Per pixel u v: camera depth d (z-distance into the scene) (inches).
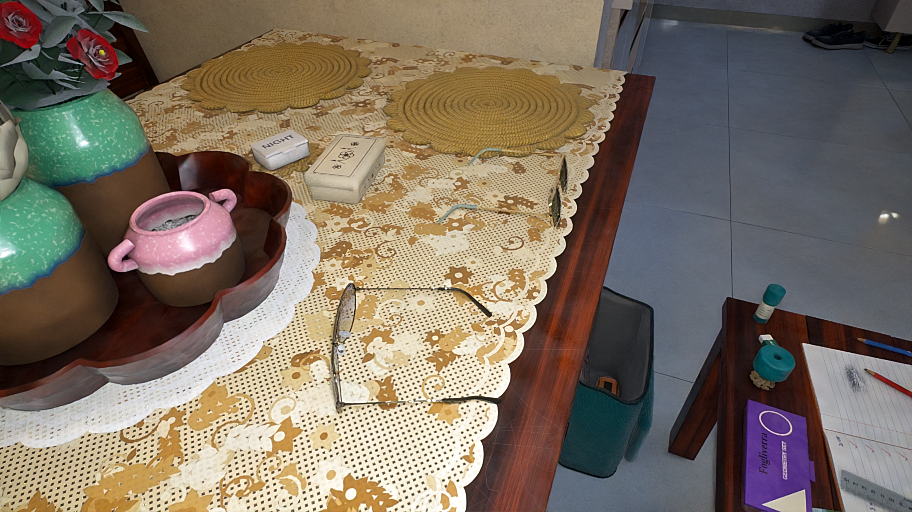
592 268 21.87
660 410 50.12
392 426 16.24
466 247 23.01
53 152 18.70
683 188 80.07
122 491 14.75
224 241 19.24
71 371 15.68
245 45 44.28
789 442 27.57
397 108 33.62
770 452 27.14
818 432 28.95
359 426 16.25
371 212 25.16
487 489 14.70
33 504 14.50
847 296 61.71
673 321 58.96
